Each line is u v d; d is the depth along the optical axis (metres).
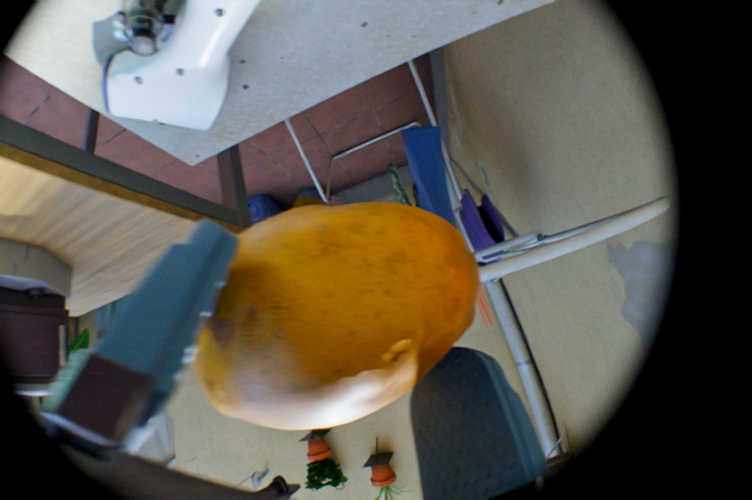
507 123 0.776
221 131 0.274
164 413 1.943
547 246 0.233
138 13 0.124
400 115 1.595
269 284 0.085
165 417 1.951
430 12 0.210
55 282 0.357
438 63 1.186
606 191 0.460
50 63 0.172
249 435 1.928
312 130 1.540
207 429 2.049
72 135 1.172
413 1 0.200
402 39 0.228
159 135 0.259
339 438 1.728
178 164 1.529
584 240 0.222
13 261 0.301
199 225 0.073
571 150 0.525
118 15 0.126
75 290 0.502
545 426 1.303
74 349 1.983
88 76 0.190
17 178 0.229
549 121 0.564
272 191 1.998
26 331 0.312
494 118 0.853
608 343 0.599
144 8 0.125
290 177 1.895
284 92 0.250
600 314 0.611
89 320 2.854
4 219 0.271
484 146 1.055
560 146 0.559
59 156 0.254
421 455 0.094
